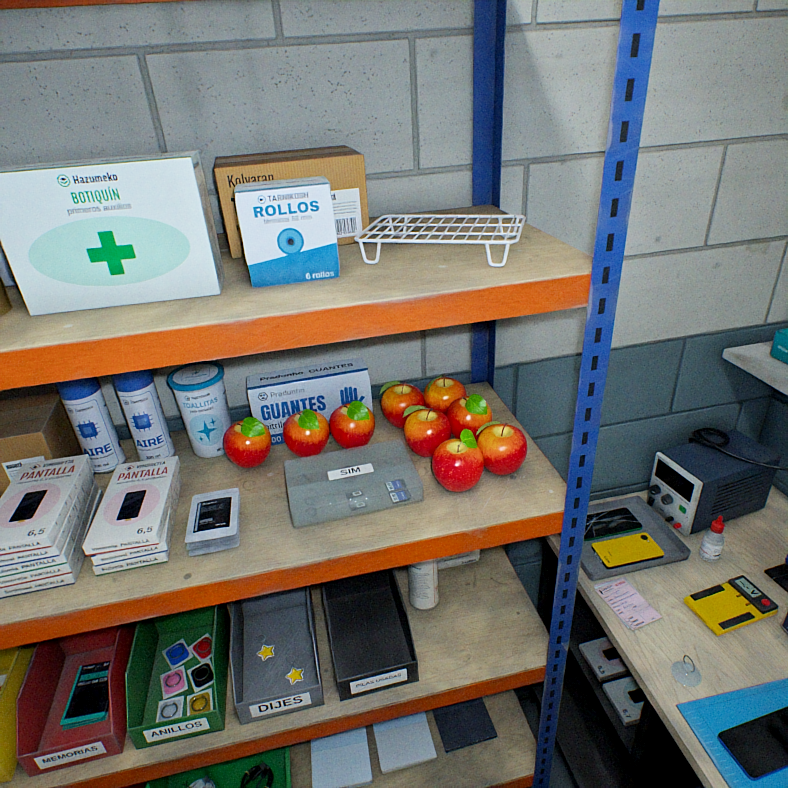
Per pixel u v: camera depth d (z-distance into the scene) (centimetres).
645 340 123.6
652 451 140.0
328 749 123.4
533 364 120.3
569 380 124.3
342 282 67.5
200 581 75.3
